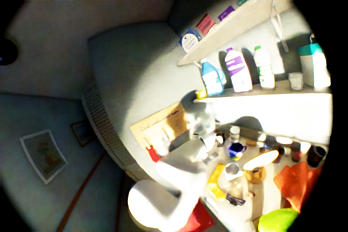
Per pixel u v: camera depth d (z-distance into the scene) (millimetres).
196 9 197
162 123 542
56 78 344
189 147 221
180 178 111
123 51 443
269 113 143
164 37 515
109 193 693
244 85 206
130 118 500
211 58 432
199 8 175
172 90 563
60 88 505
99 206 338
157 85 532
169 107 548
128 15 302
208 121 690
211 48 322
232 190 135
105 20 249
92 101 583
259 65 96
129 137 504
